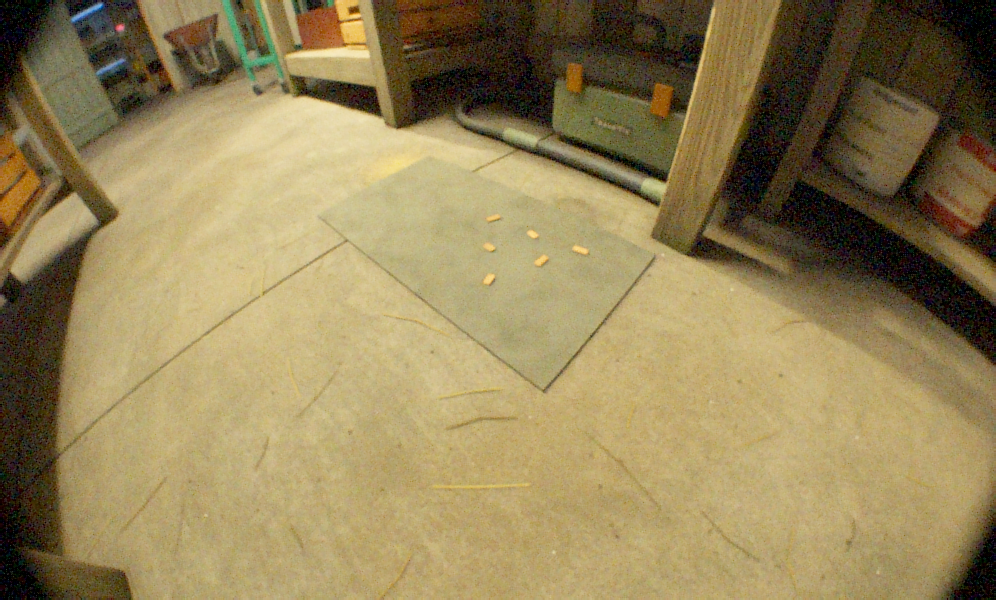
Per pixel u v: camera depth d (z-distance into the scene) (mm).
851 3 256
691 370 373
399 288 478
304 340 423
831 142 469
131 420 334
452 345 412
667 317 427
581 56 590
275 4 1018
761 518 257
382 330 430
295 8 1458
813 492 262
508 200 608
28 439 284
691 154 402
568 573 248
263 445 327
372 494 297
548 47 968
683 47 552
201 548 246
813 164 480
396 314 447
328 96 1271
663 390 358
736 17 260
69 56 1635
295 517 279
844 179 451
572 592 237
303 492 296
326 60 945
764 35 252
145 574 213
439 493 300
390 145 820
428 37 899
